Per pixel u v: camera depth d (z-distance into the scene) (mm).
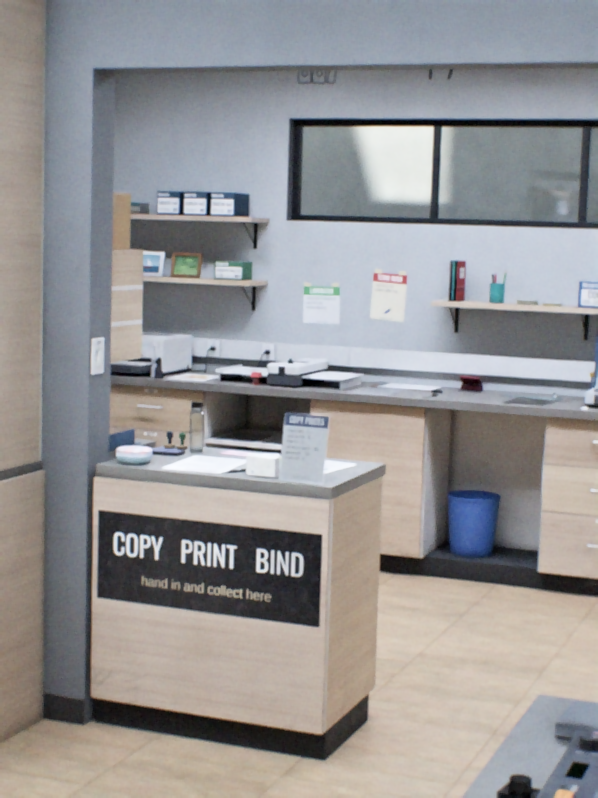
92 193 4771
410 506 7217
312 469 4644
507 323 7558
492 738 4959
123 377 7702
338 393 7271
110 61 4691
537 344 7511
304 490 4611
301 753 4727
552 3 4164
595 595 6994
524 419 7450
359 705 4998
